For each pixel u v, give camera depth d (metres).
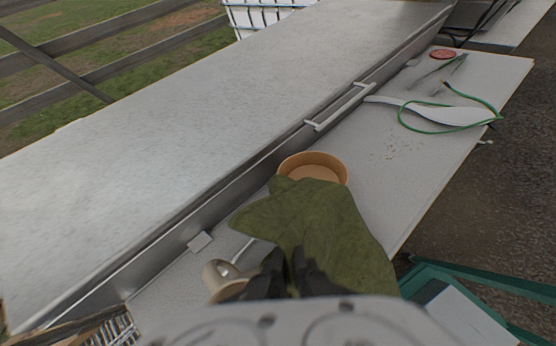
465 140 0.371
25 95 2.733
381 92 0.488
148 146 0.327
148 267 0.286
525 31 0.620
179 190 0.264
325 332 0.052
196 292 0.282
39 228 0.259
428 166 0.350
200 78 0.442
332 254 0.253
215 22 2.421
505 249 0.924
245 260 0.299
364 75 0.386
